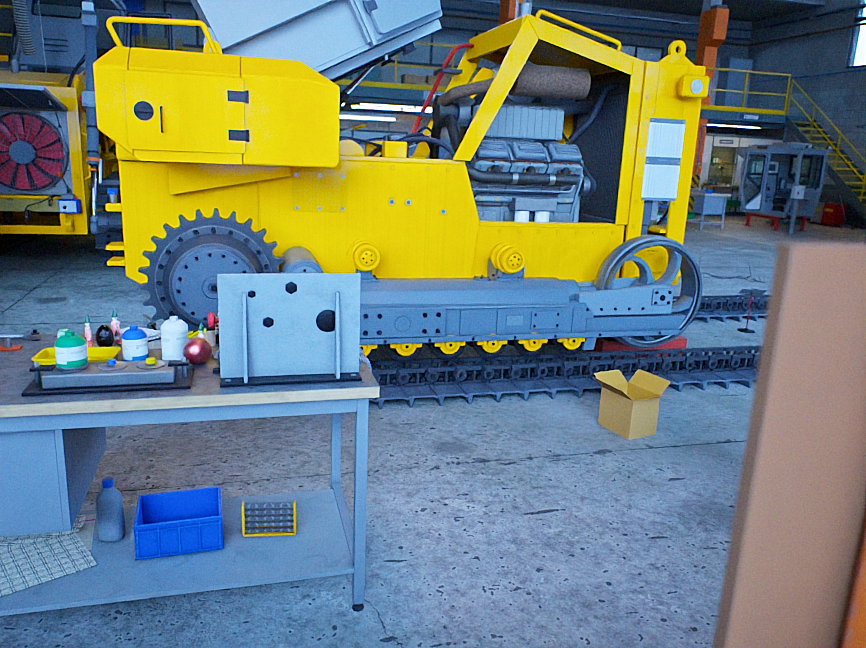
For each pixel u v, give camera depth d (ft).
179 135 12.550
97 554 8.226
